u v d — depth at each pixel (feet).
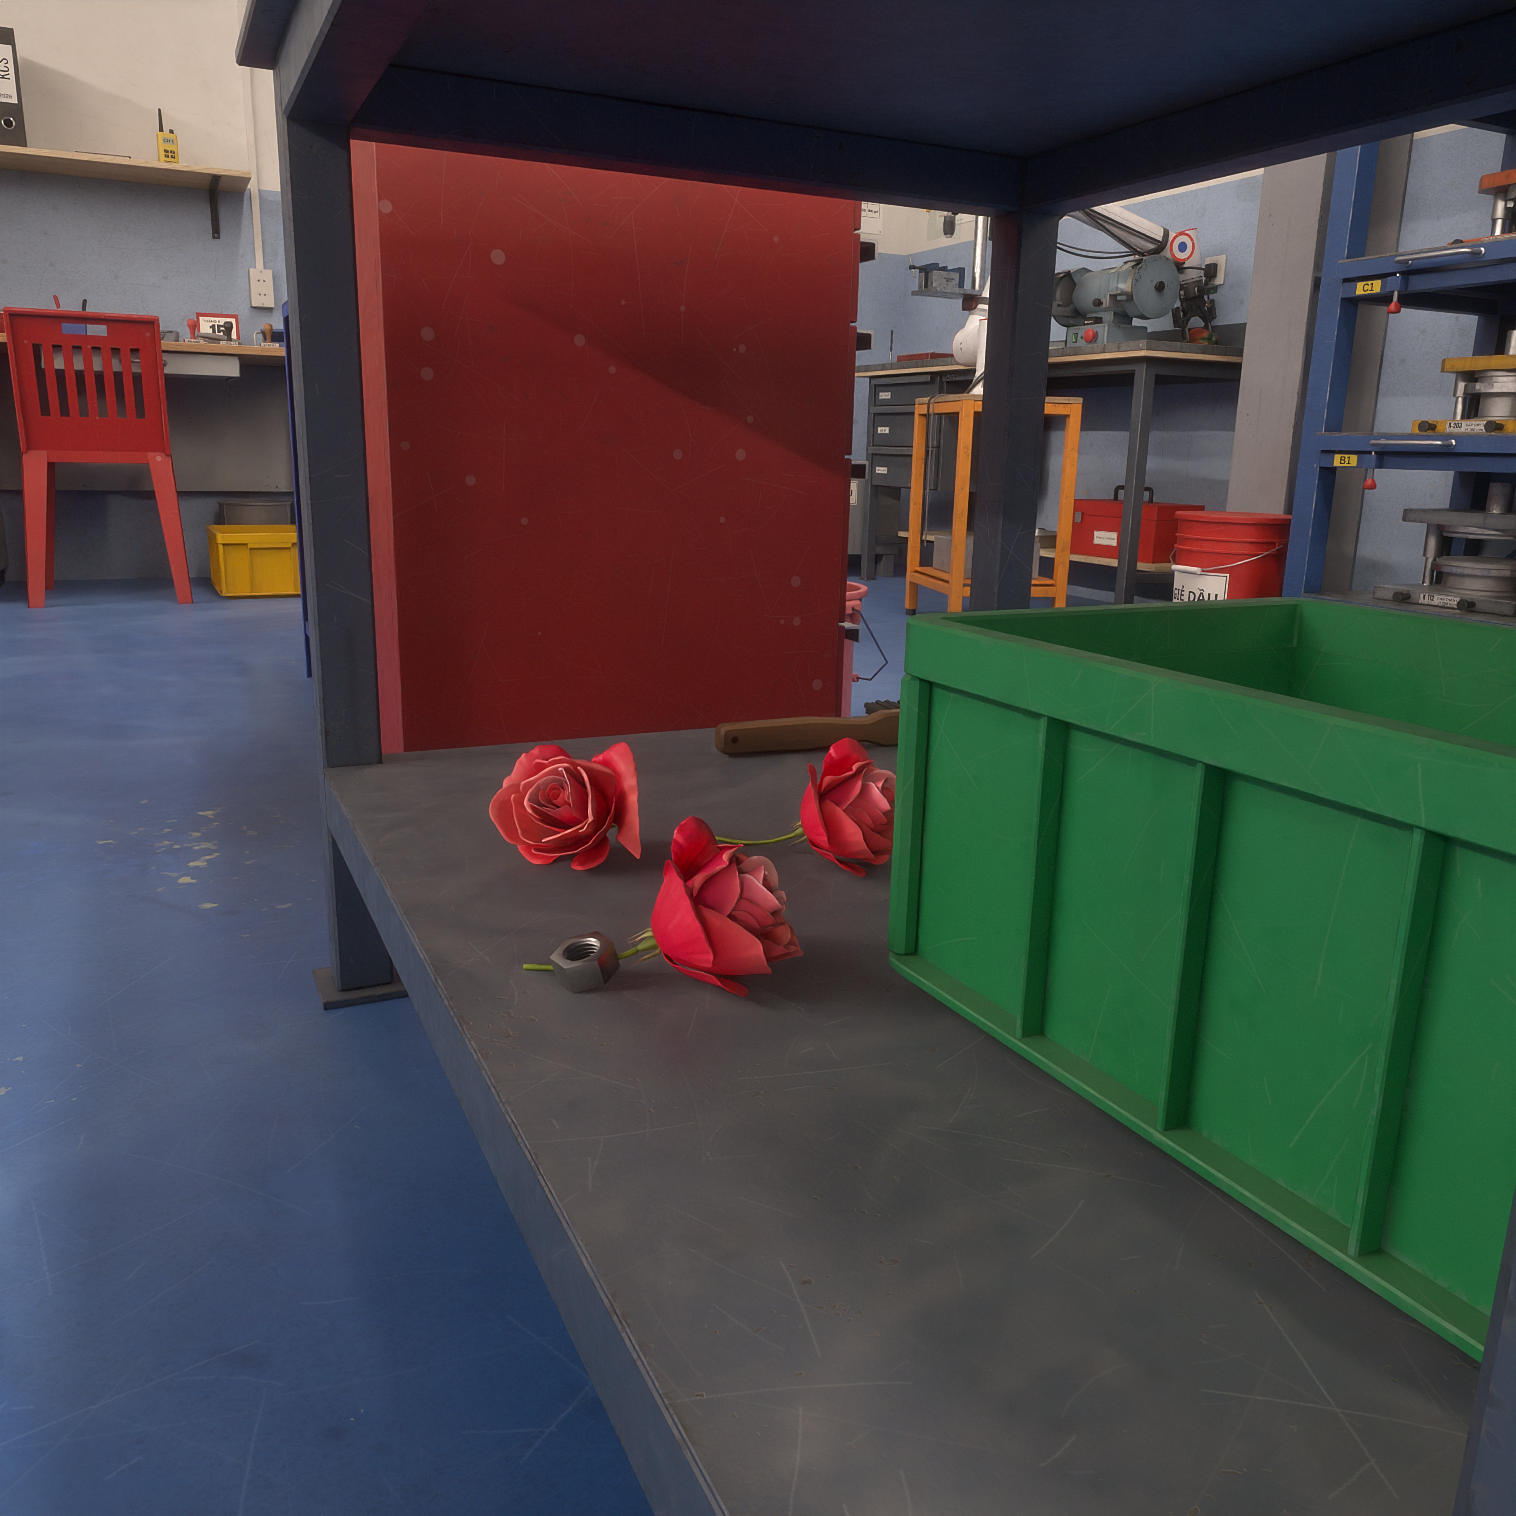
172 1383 2.241
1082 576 14.766
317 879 4.792
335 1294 2.483
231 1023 3.609
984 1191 1.621
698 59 3.162
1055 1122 1.792
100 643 9.920
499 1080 1.871
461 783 3.470
